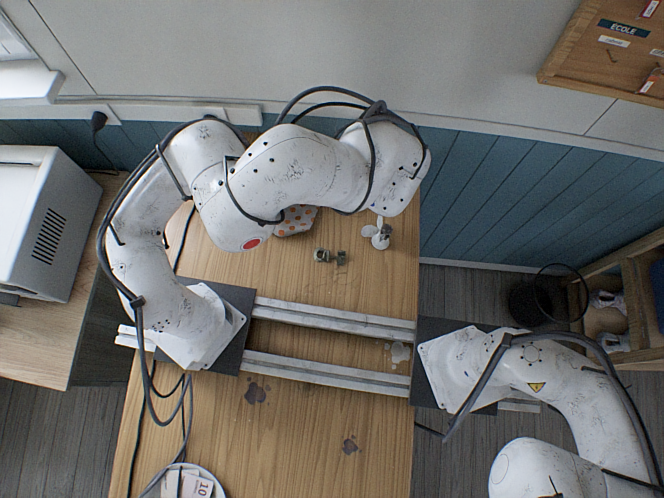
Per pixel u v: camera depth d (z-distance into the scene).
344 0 0.578
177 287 0.507
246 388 0.731
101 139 1.027
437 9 0.572
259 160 0.344
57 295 0.957
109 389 1.578
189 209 0.869
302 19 0.621
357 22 0.616
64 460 1.462
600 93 0.642
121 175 1.156
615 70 0.593
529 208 1.164
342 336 0.768
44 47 0.699
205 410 0.715
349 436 0.700
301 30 0.644
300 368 0.713
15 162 0.904
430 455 1.490
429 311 1.706
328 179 0.373
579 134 0.805
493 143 0.882
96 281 1.048
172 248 0.835
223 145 0.405
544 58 0.628
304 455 0.688
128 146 1.054
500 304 1.715
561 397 0.430
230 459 0.684
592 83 0.629
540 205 1.136
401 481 0.670
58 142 1.055
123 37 0.677
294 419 0.711
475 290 1.740
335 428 0.705
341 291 0.801
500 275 1.765
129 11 0.618
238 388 0.731
